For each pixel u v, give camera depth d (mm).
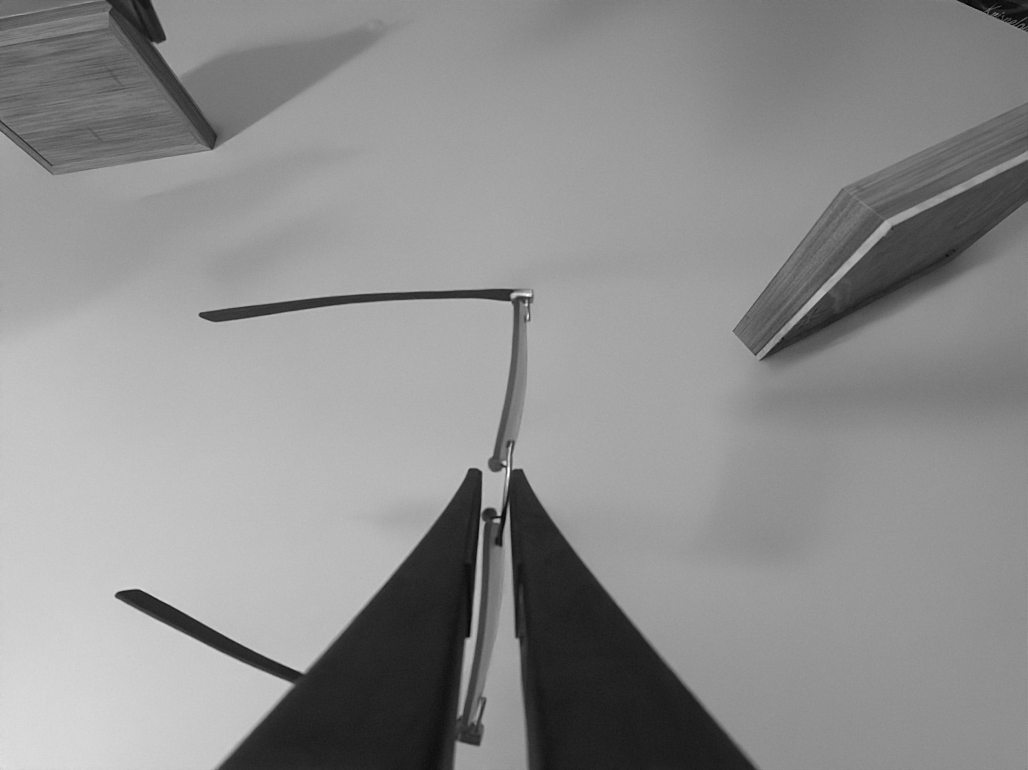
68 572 214
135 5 114
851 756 160
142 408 254
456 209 308
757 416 222
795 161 302
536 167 321
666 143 321
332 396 247
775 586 187
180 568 211
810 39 367
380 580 201
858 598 183
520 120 348
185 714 183
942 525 192
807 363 233
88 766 177
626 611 187
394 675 56
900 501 198
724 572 191
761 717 167
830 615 181
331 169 339
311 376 254
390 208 314
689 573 192
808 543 194
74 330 286
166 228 324
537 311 262
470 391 242
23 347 283
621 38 390
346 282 285
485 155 332
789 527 197
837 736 163
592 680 56
